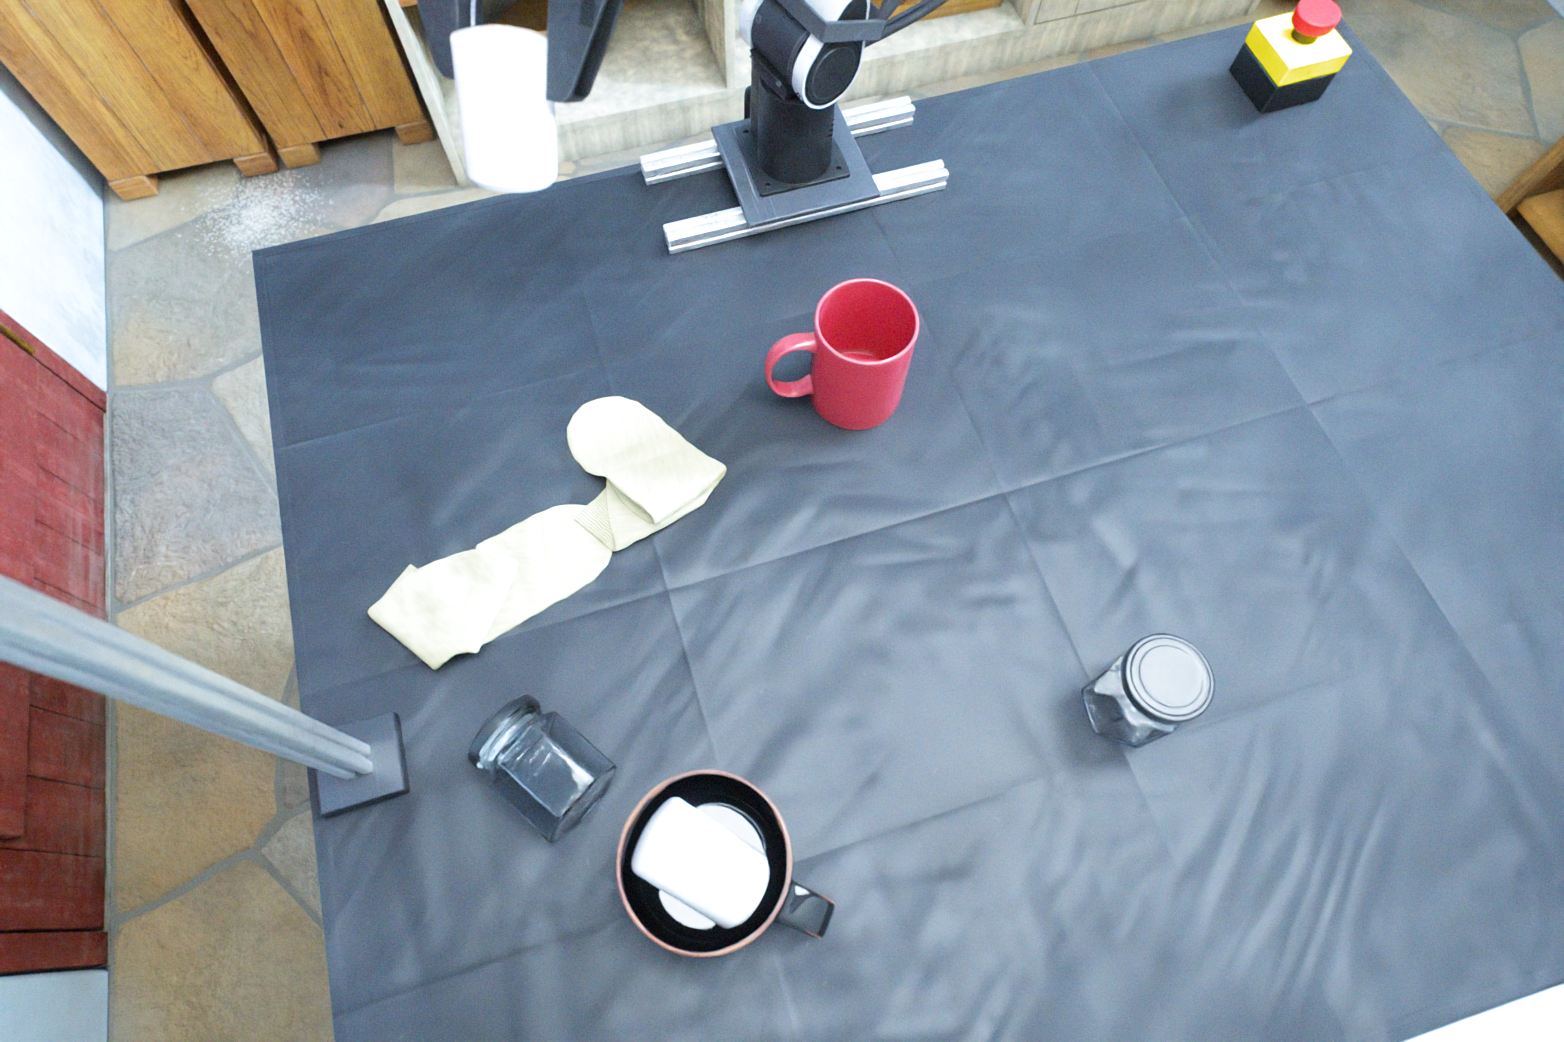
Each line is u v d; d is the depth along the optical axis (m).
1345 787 0.642
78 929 1.246
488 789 0.636
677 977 0.589
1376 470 0.744
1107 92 0.917
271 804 1.368
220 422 1.635
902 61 1.916
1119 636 0.685
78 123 1.677
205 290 1.753
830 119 0.780
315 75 1.719
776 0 0.708
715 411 0.761
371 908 0.604
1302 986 0.590
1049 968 0.593
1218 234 0.844
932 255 0.831
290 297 0.805
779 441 0.750
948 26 1.924
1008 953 0.596
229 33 1.610
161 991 1.267
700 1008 0.582
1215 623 0.690
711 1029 0.577
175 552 1.532
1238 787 0.641
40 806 1.231
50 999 1.170
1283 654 0.680
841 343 0.769
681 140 1.925
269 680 1.445
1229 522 0.724
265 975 1.275
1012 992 0.587
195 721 0.453
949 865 0.618
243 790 1.376
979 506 0.728
